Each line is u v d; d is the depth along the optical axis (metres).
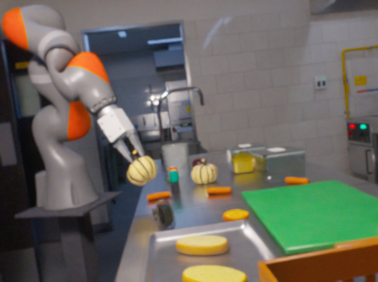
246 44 3.751
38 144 1.498
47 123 1.467
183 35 3.684
